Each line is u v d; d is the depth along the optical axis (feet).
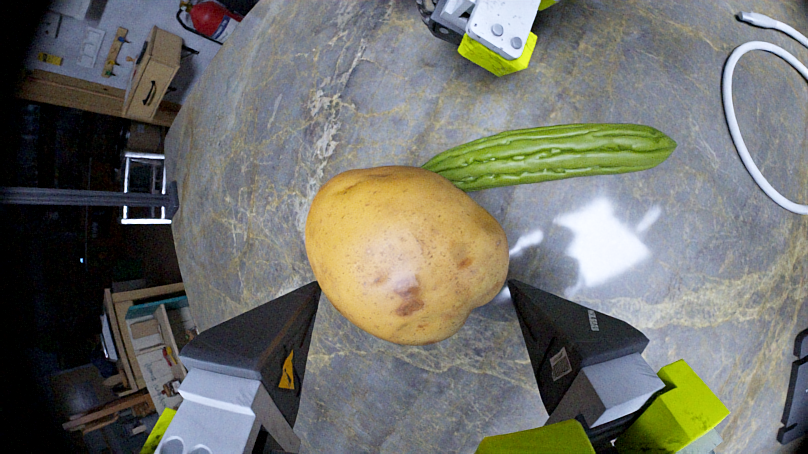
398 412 0.728
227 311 1.064
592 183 0.556
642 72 0.501
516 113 0.618
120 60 2.229
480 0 0.311
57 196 0.624
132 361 2.980
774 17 0.310
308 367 0.862
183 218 1.260
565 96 0.575
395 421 0.732
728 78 0.394
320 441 0.864
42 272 7.348
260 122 0.962
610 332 0.225
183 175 1.271
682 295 0.469
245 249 0.986
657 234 0.499
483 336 0.641
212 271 1.110
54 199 0.608
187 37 2.750
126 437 5.049
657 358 0.481
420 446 0.701
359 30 0.791
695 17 0.427
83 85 2.237
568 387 0.213
